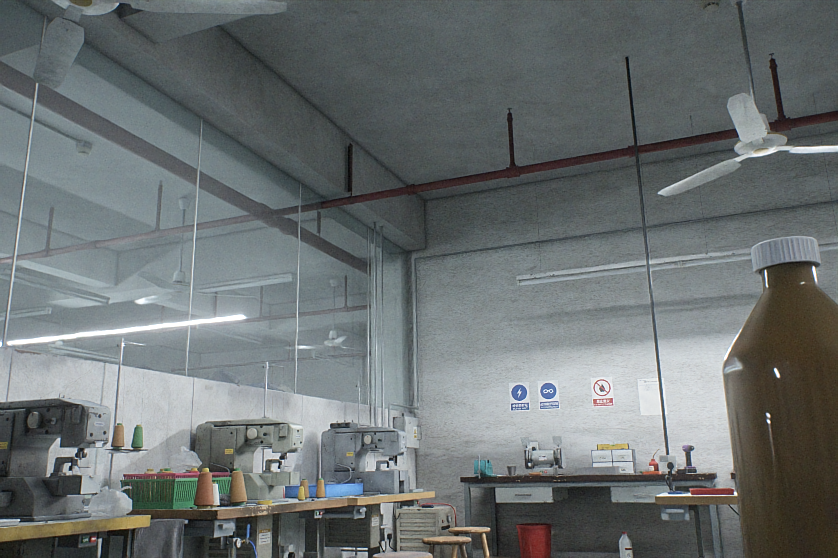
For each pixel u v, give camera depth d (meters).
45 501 2.542
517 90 5.189
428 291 7.030
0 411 2.698
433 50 4.676
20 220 3.178
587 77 5.034
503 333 6.641
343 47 4.624
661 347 6.081
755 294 5.893
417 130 5.770
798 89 5.250
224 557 3.759
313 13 4.276
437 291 6.993
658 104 5.429
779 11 4.340
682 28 4.491
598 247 6.482
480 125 5.707
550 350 6.438
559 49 4.691
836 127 5.856
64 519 2.579
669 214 6.306
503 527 6.246
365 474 4.810
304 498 3.918
